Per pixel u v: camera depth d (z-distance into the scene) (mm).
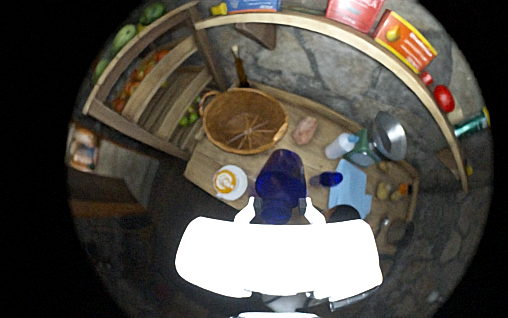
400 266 512
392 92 274
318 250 90
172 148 461
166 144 414
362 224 106
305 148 562
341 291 55
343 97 445
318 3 115
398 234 402
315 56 319
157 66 202
